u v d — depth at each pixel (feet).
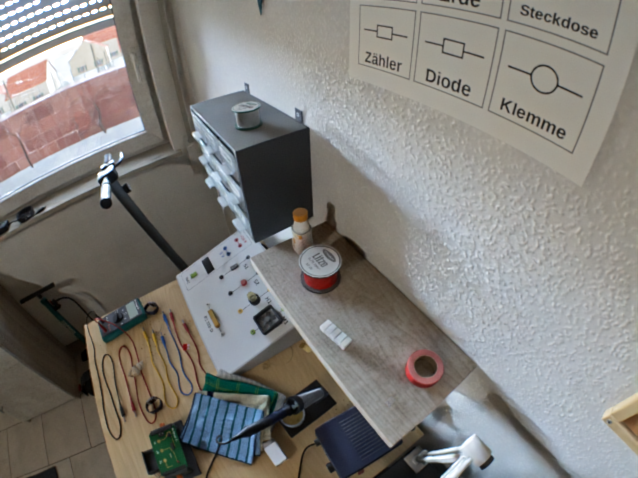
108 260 4.497
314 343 1.369
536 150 0.680
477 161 0.881
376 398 1.168
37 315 4.002
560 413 0.870
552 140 0.628
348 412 1.883
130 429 1.930
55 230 3.623
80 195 3.570
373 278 1.638
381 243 1.554
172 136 4.099
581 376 0.758
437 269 1.259
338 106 1.369
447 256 1.176
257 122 1.690
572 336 0.765
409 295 1.521
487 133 0.807
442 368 1.198
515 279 0.917
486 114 0.767
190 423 2.000
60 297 4.185
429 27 0.777
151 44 3.158
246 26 1.768
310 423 2.037
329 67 1.290
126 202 3.185
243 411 2.055
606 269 0.611
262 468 1.810
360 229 1.674
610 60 0.411
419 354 1.256
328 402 2.153
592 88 0.479
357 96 1.229
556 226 0.720
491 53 0.662
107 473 3.347
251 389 2.203
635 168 0.465
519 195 0.796
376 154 1.296
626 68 0.387
